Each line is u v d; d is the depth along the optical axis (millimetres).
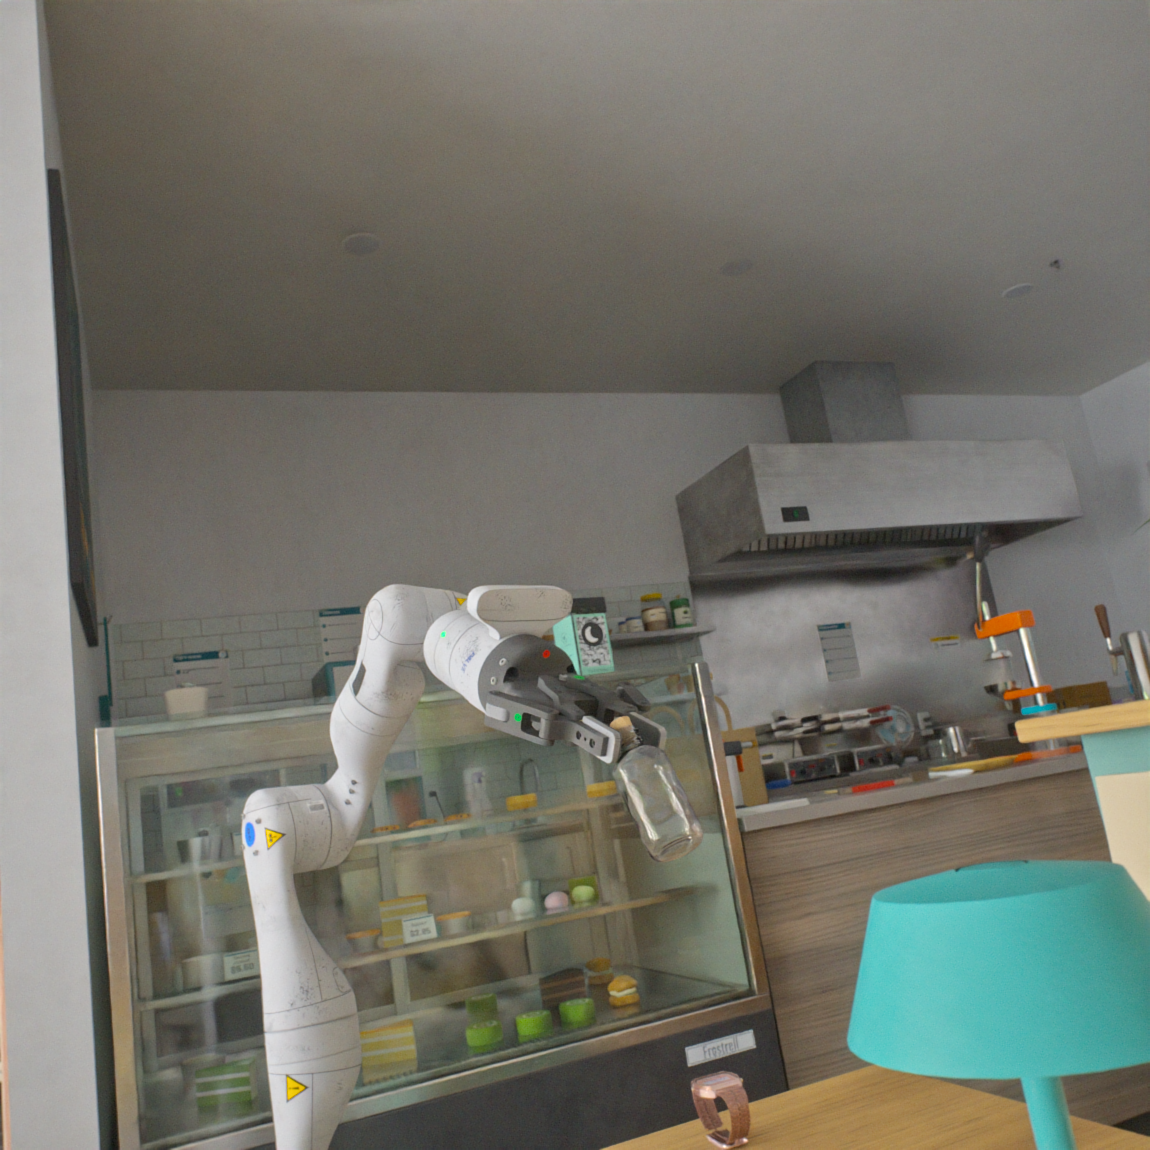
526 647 804
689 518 5129
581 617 2307
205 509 4377
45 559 1811
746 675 5137
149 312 3796
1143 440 6171
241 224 3353
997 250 4386
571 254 3865
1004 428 6242
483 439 4940
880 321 4922
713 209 3714
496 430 4978
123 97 2720
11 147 1974
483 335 4407
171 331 3957
